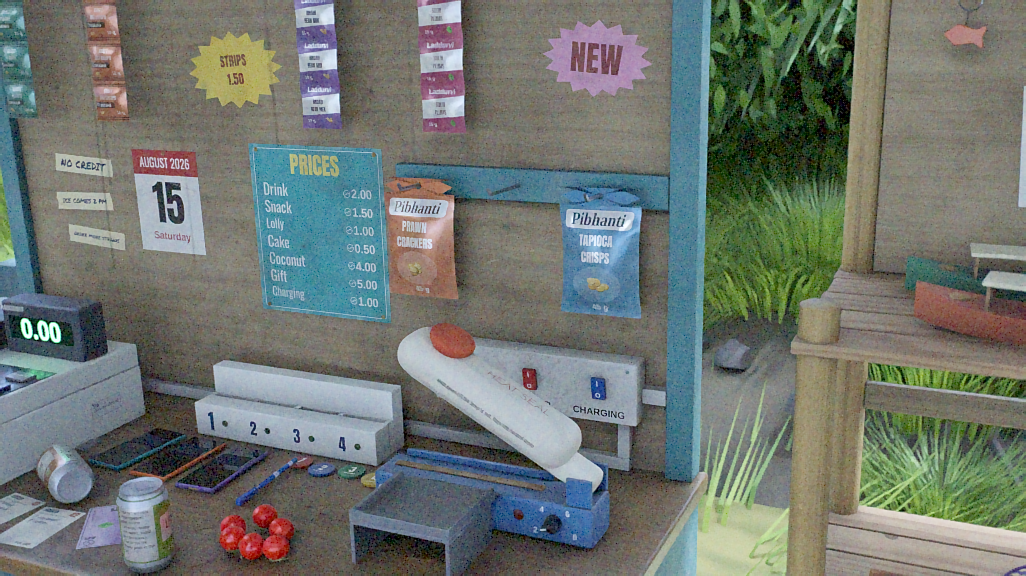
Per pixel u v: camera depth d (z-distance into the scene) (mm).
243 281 1945
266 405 1844
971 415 1439
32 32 2005
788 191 5877
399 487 1511
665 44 1509
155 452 1804
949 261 1399
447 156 1702
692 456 1635
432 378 1479
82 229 2081
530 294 1702
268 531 1532
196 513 1591
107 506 1619
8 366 1834
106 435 1888
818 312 1149
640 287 1620
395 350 1842
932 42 1341
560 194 1614
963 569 1387
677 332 1591
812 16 5967
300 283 1890
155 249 2015
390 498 1478
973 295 1191
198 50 1854
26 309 1869
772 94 6370
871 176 1405
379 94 1725
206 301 1995
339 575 1410
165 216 1983
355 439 1736
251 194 1886
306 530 1531
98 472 1740
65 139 2040
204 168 1916
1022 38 1298
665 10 1497
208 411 1858
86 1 1843
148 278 2042
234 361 1922
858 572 1386
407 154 1732
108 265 2078
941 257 1402
